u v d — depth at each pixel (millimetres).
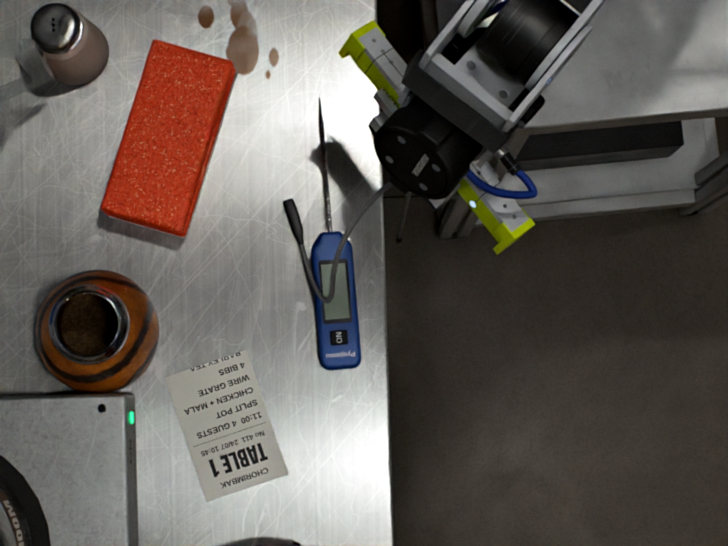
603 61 1455
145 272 1438
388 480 1423
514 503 2314
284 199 1443
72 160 1446
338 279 1418
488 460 2319
